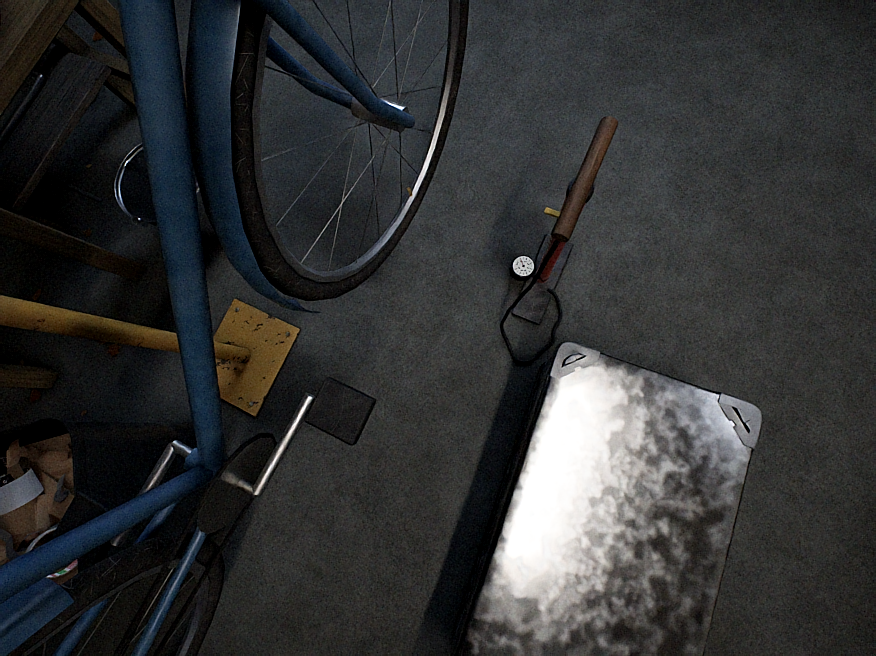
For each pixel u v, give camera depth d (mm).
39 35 941
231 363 1327
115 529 498
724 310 1197
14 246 1528
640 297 1232
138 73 332
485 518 1154
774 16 1373
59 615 467
